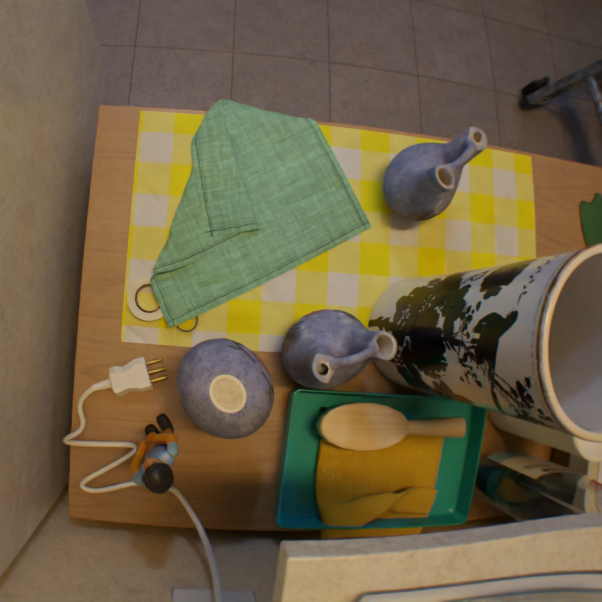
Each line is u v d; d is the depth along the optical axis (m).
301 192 0.520
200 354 0.387
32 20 0.352
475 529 0.160
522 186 0.523
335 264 0.514
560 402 0.297
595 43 1.488
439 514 0.483
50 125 0.435
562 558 0.147
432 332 0.365
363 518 0.463
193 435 0.497
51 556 0.420
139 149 0.525
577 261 0.232
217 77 1.454
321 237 0.515
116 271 0.513
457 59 1.469
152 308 0.509
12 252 0.367
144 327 0.507
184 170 0.523
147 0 1.480
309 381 0.436
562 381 0.315
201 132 0.515
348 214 0.517
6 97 0.324
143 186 0.521
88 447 0.496
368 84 1.455
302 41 1.468
